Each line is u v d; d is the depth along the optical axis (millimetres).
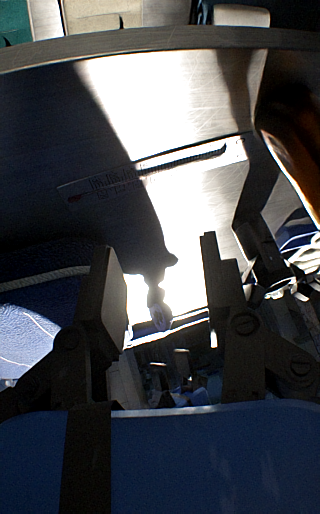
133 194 214
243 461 59
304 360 84
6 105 122
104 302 111
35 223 205
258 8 614
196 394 459
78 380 89
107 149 169
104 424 71
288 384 84
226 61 138
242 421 67
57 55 119
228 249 364
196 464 60
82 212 212
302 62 149
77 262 218
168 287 418
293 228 352
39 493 58
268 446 61
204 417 69
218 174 224
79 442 67
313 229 359
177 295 465
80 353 96
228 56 136
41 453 66
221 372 11337
